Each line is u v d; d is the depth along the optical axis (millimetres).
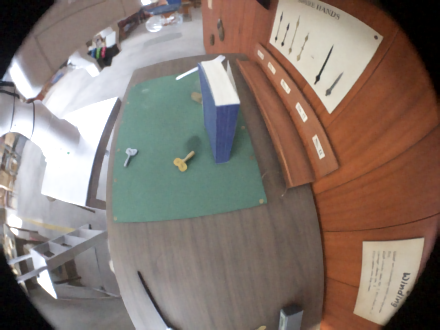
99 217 1040
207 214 284
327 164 240
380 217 112
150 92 413
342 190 213
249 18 372
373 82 94
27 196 961
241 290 225
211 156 329
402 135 69
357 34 72
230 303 212
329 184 253
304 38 193
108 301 617
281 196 300
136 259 243
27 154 1313
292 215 284
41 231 819
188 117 369
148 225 274
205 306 209
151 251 253
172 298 213
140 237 263
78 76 2195
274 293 217
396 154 85
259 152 338
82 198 269
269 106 378
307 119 280
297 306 182
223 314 200
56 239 493
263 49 366
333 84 179
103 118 362
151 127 359
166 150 334
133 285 216
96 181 322
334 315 130
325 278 225
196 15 3555
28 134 129
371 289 72
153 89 418
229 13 531
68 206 1040
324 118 238
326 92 204
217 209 288
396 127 77
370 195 140
